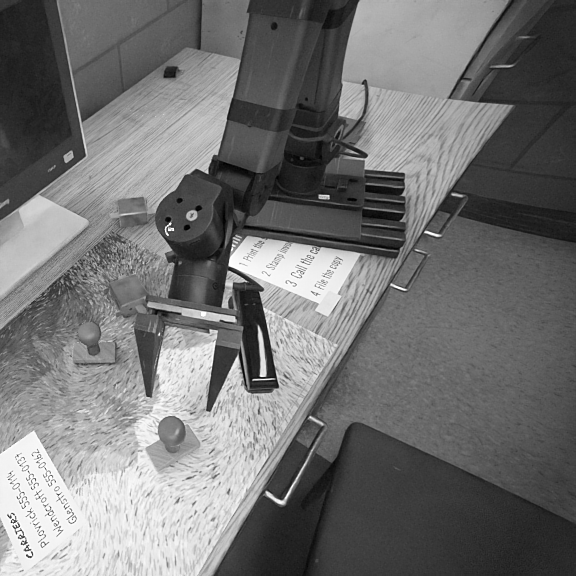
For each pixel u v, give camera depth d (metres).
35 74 0.670
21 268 0.757
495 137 1.524
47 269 0.769
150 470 0.538
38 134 0.723
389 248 0.693
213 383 0.501
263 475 0.524
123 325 0.674
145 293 0.671
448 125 0.890
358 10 1.074
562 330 1.411
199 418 0.571
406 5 1.022
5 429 0.591
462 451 1.219
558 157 1.485
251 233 0.756
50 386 0.623
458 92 1.074
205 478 0.526
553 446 1.223
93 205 0.863
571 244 1.600
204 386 0.598
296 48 0.434
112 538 0.499
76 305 0.709
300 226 0.702
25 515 0.522
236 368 0.610
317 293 0.675
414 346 1.412
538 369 1.342
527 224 1.628
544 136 1.469
